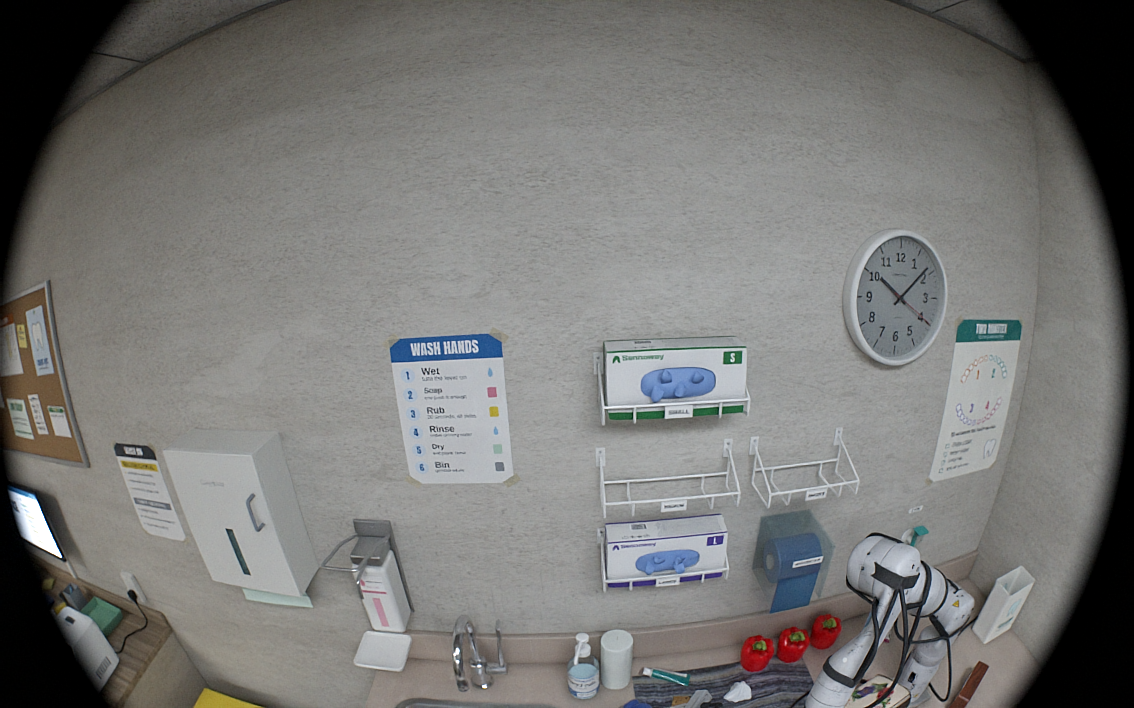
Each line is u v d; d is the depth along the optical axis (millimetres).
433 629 1134
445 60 776
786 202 853
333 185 837
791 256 882
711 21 753
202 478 875
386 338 922
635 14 753
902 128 798
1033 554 849
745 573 1090
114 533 1094
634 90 798
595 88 797
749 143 822
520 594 1095
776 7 736
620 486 1012
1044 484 852
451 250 878
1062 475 781
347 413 965
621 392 859
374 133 812
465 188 847
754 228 868
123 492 1043
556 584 1086
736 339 877
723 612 1126
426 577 1082
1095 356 671
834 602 1113
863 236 868
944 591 648
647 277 894
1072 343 760
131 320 898
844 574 1109
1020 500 950
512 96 800
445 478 1003
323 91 782
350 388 950
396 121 807
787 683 976
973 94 755
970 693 678
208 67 742
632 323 918
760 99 797
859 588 608
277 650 1193
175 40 677
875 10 718
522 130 819
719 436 984
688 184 847
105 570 1155
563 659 1139
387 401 957
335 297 898
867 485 1030
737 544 1063
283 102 783
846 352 936
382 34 754
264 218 849
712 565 970
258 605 1136
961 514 1077
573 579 1082
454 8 745
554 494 1016
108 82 690
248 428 976
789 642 1034
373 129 810
